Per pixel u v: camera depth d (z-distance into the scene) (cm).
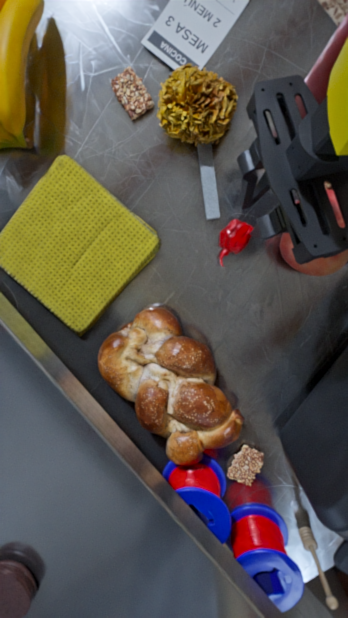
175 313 47.7
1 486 36.1
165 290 47.3
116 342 44.0
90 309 47.2
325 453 37.0
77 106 44.6
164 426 44.1
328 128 21.8
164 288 47.3
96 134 44.9
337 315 45.5
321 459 37.0
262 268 45.5
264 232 31.0
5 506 36.4
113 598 36.9
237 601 35.3
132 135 44.5
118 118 44.3
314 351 46.5
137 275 47.4
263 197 44.0
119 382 44.8
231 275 46.1
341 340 45.9
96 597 37.1
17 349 33.3
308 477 37.2
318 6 40.0
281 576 43.6
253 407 48.7
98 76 43.7
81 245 45.8
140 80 42.1
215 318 47.2
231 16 41.0
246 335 47.2
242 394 48.6
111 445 34.1
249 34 41.2
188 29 41.7
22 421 34.5
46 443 34.6
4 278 49.5
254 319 46.7
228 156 43.7
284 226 29.0
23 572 36.4
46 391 33.7
